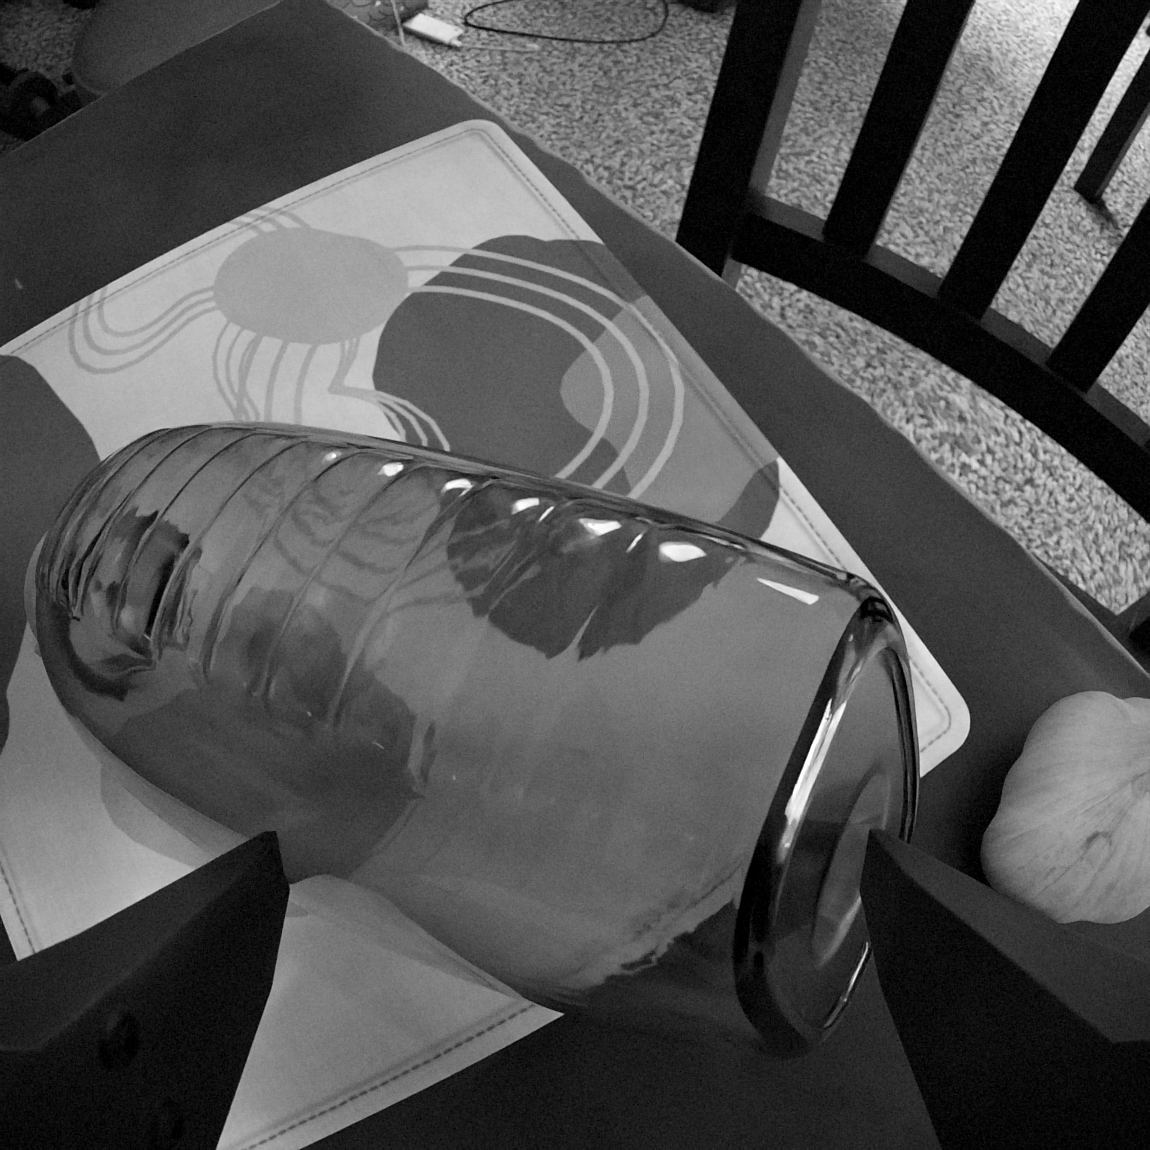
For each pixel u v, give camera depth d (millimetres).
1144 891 174
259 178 299
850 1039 196
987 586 247
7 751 208
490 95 1636
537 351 267
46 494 240
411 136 310
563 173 304
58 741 211
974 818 220
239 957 99
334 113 315
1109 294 451
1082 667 238
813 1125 186
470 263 280
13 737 210
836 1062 193
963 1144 86
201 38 1086
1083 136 1735
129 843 202
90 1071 68
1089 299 461
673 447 256
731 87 473
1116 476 516
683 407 262
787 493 252
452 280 277
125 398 255
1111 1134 63
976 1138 83
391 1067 185
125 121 315
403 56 331
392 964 196
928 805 221
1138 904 176
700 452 256
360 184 294
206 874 101
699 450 256
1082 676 237
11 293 276
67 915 192
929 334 545
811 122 1652
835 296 563
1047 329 1470
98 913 194
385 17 1728
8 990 69
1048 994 74
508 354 266
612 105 1636
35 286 277
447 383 261
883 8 1880
